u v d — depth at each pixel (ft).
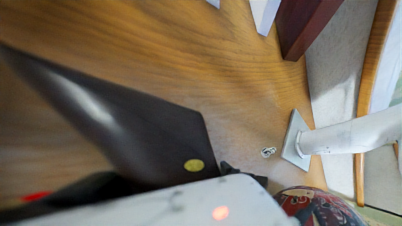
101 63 0.358
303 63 1.197
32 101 0.318
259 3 0.651
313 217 0.392
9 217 0.203
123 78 0.372
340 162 1.713
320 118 1.488
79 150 0.335
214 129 0.514
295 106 1.110
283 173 0.975
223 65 0.555
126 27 0.390
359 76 1.077
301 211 0.254
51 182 0.324
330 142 0.812
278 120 0.895
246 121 0.649
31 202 0.247
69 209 0.229
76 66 0.342
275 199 0.583
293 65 1.046
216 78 0.528
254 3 0.667
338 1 0.768
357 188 1.739
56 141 0.324
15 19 0.323
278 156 0.909
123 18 0.390
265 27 0.718
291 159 1.000
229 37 0.586
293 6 0.751
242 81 0.629
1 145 0.307
